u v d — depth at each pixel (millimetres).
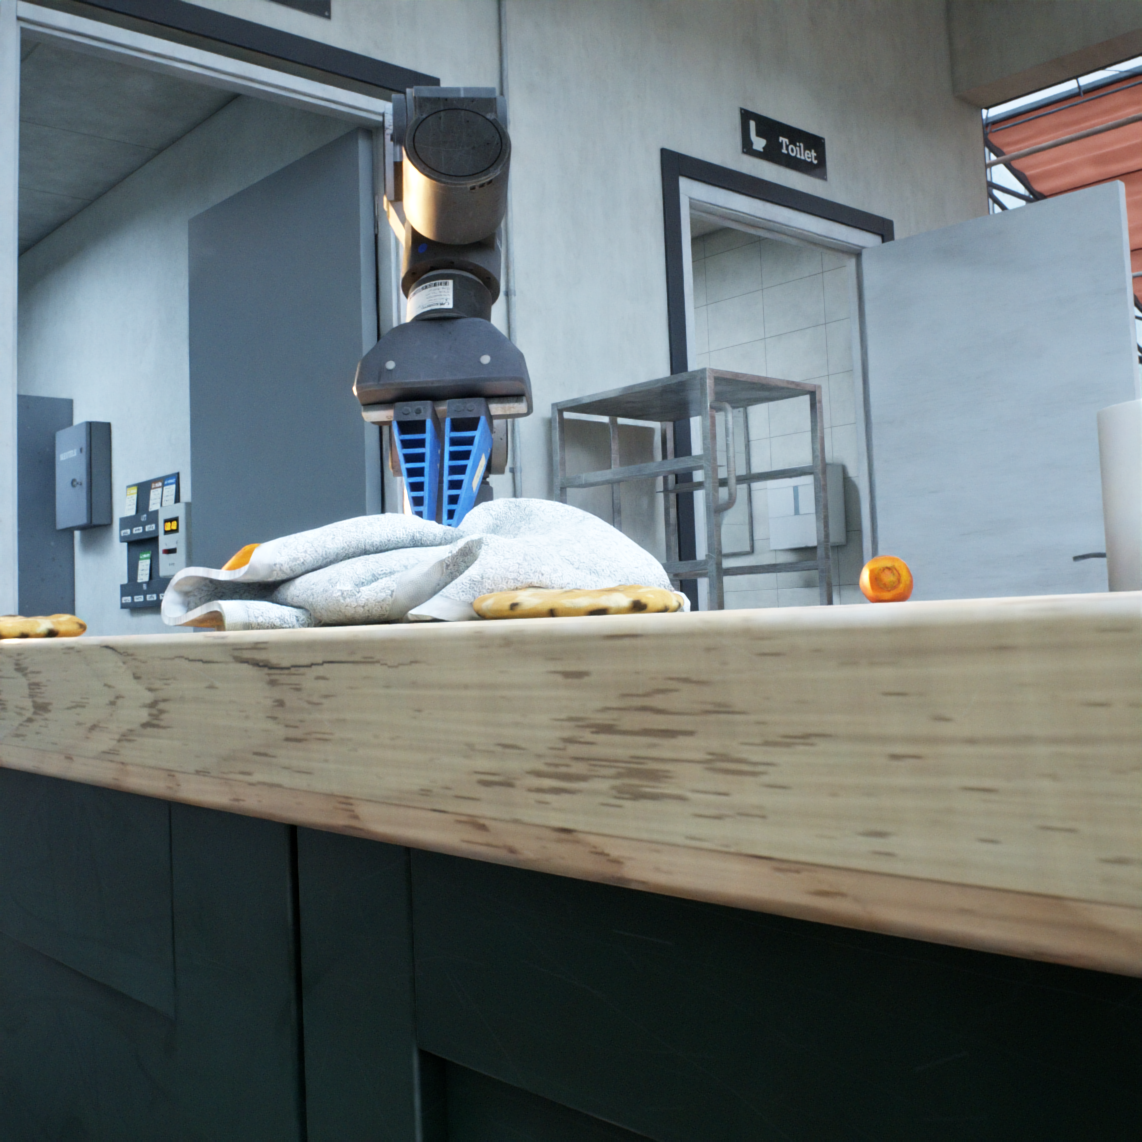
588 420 3159
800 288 4956
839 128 3980
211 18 2533
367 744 233
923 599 3833
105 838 405
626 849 182
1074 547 3496
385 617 568
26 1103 484
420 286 731
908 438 3882
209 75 2551
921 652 147
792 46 3851
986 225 3707
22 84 3597
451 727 214
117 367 4402
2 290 2230
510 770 202
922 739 146
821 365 4874
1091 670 131
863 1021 188
